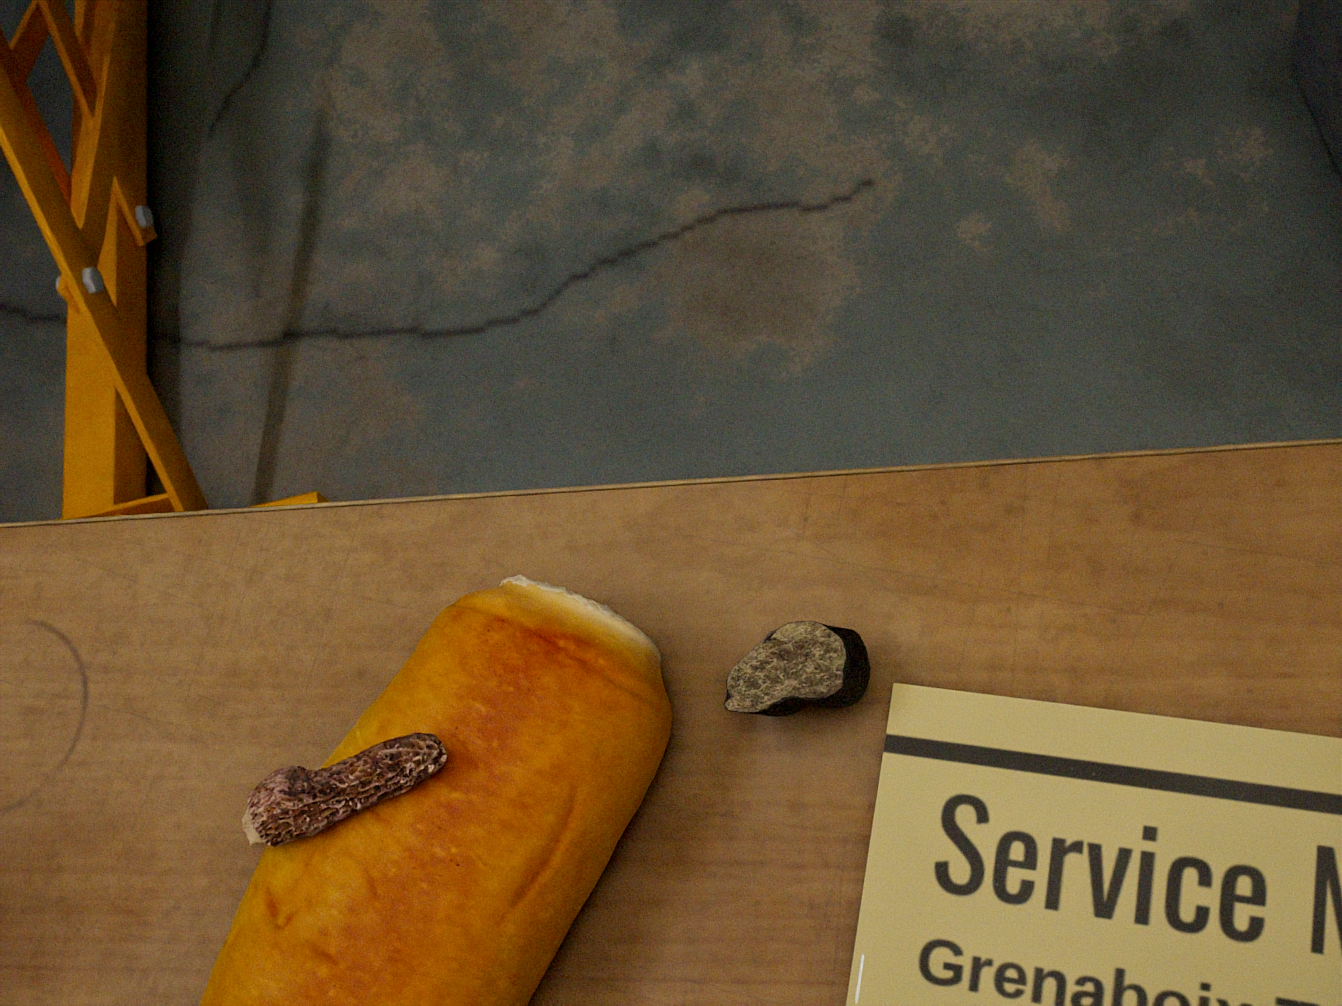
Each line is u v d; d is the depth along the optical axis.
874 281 1.378
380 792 0.389
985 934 0.396
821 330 1.375
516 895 0.392
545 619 0.410
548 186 1.505
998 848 0.403
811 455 1.335
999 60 1.423
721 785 0.434
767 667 0.421
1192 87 1.363
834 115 1.449
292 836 0.392
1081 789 0.403
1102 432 1.276
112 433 1.427
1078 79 1.395
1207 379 1.268
